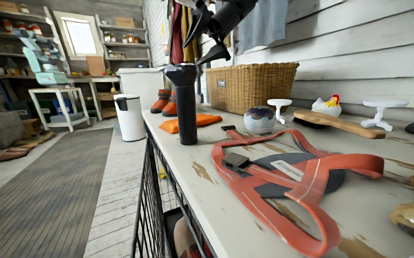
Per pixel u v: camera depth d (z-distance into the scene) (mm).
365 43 479
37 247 824
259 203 176
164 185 1227
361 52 494
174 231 811
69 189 1227
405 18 421
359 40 490
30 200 1146
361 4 481
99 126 2904
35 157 1795
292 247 133
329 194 190
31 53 2320
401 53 432
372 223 155
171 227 864
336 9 531
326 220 124
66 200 1119
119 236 845
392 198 185
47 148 2022
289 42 674
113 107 3560
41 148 2030
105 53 3308
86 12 3108
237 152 302
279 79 518
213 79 665
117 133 2413
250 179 216
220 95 649
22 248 828
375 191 195
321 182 202
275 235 144
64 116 2599
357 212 167
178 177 244
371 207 173
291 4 649
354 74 508
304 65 638
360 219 159
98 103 3486
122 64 3561
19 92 3042
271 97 533
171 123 450
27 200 1146
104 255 761
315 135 368
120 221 932
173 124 440
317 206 136
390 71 447
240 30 751
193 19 385
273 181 202
